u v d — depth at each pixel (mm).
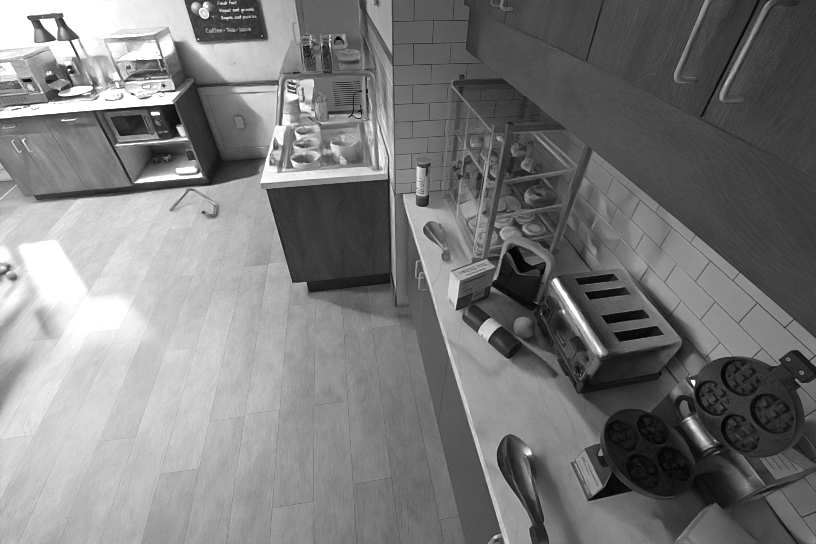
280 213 2101
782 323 785
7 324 2308
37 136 2989
